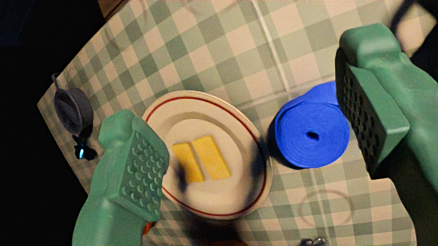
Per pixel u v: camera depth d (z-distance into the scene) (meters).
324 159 0.184
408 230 0.199
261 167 0.224
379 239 0.219
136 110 0.287
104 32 0.255
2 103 1.207
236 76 0.212
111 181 0.059
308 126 0.179
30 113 1.379
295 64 0.185
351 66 0.052
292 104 0.180
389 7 0.135
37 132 1.401
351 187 0.210
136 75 0.262
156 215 0.067
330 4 0.153
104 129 0.072
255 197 0.244
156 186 0.075
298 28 0.172
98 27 1.181
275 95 0.205
